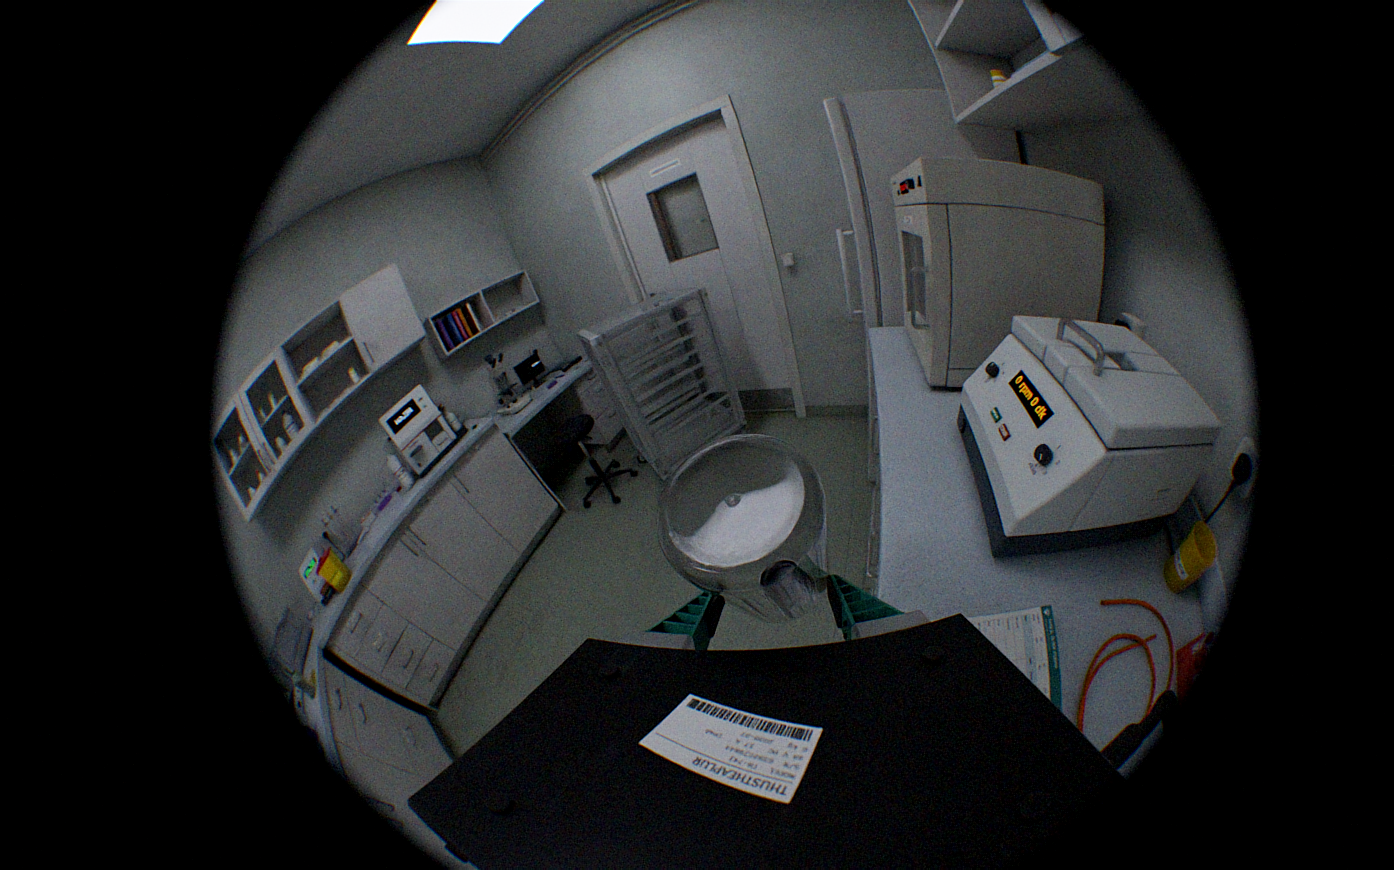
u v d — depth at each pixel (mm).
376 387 1080
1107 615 143
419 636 836
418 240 1161
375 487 1059
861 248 863
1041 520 228
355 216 591
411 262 1164
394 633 697
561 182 1502
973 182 322
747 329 1973
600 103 1081
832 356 1816
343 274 672
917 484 444
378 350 942
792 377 1995
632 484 2088
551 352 2504
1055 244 305
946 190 355
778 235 1455
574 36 599
